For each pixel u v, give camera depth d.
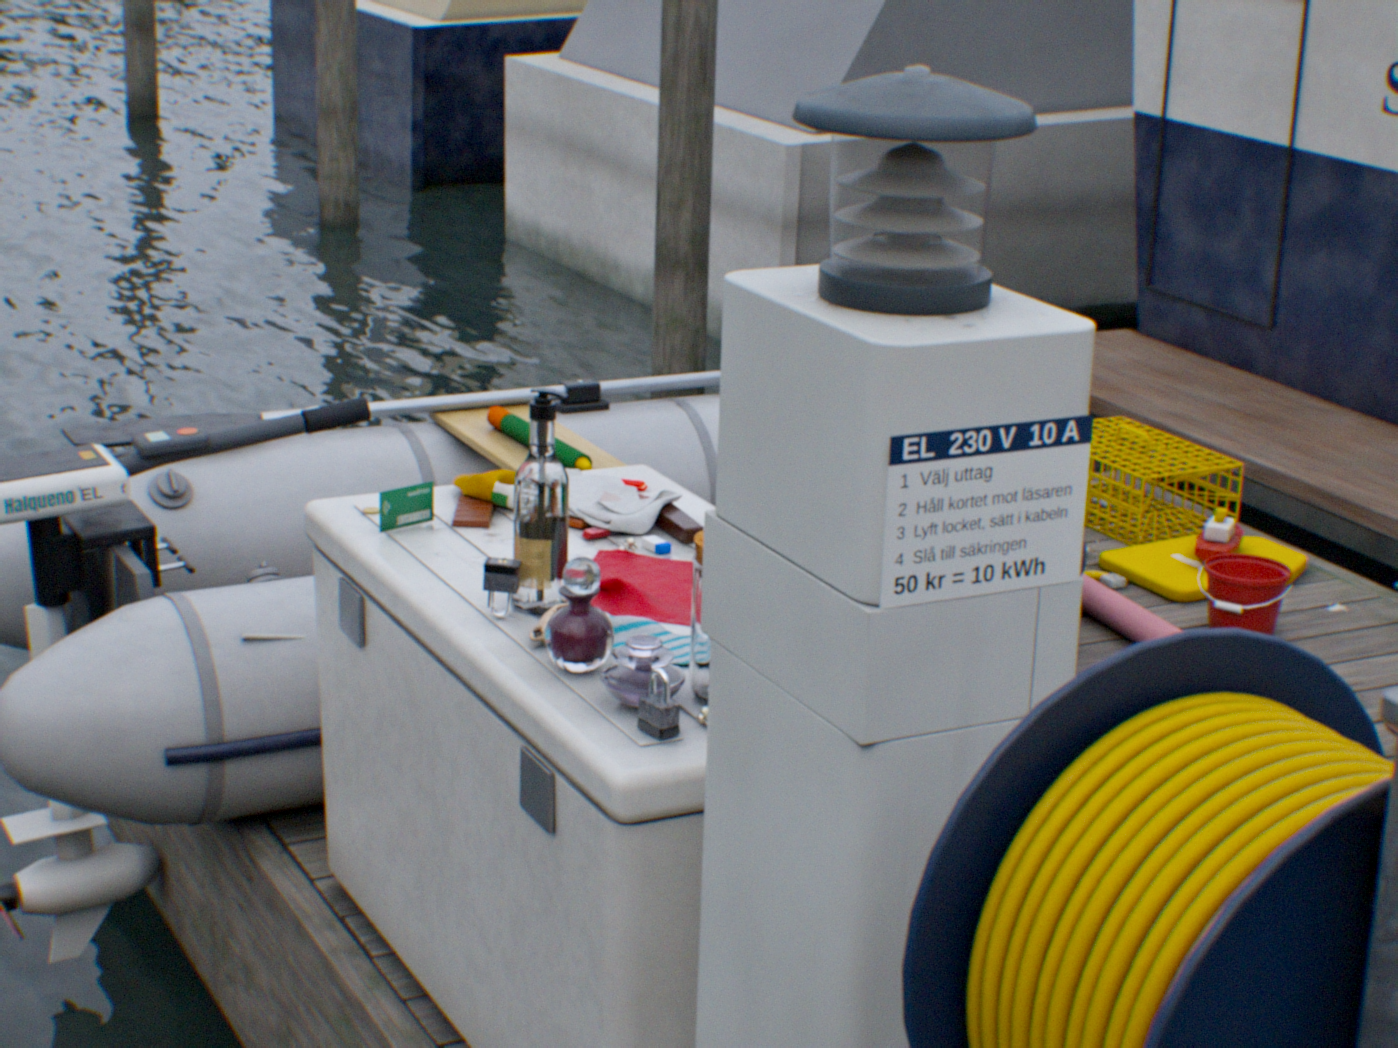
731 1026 2.314
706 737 2.488
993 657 2.066
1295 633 4.508
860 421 1.971
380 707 3.047
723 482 2.204
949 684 2.052
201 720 3.378
